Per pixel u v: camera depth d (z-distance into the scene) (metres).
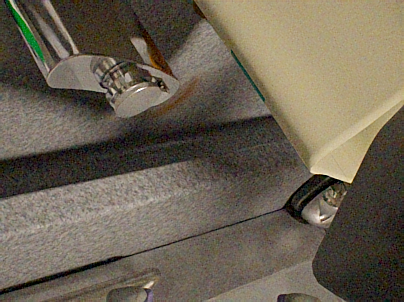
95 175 0.647
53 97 0.547
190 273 0.632
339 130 0.281
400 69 0.274
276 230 0.723
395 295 0.081
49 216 0.473
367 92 0.279
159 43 0.562
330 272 0.086
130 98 0.345
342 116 0.281
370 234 0.075
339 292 0.089
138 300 0.221
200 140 0.748
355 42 0.282
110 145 0.667
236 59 0.305
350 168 0.370
